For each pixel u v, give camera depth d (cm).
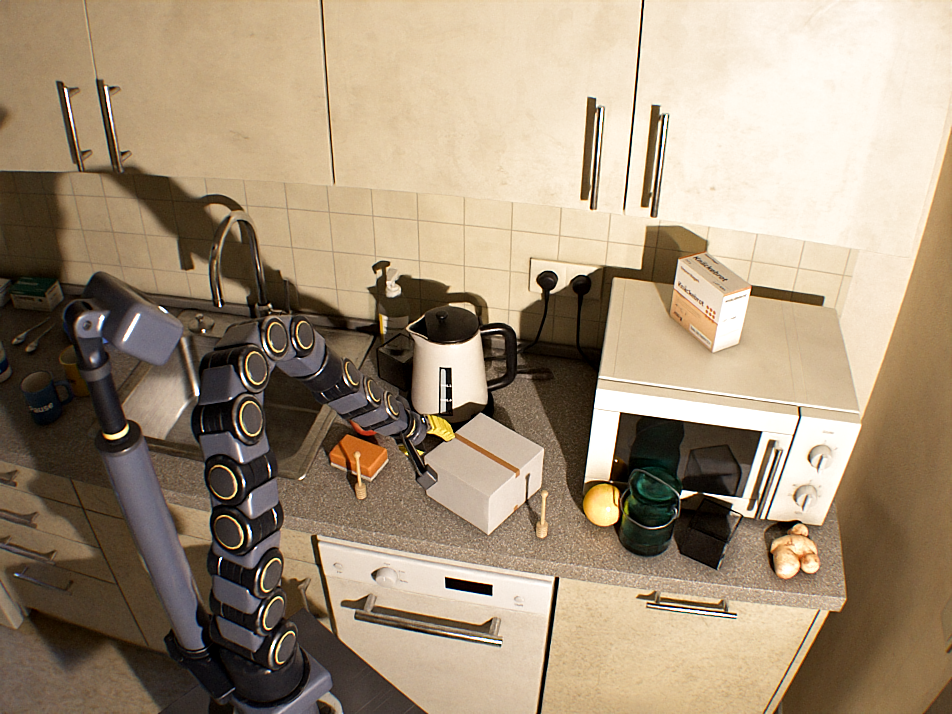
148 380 183.6
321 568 165.7
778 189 121.8
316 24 120.9
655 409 138.2
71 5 125.0
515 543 146.6
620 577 142.2
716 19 108.3
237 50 125.8
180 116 135.3
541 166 128.5
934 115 108.1
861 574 164.6
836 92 110.3
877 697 138.4
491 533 148.4
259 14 121.3
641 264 171.9
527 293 182.2
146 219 191.0
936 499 130.4
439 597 158.0
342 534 150.7
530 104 122.5
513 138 126.5
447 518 151.2
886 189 117.2
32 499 178.1
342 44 122.2
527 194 132.0
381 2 116.9
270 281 194.8
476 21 116.1
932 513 131.1
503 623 158.8
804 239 125.8
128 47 128.6
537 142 126.1
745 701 166.6
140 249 197.1
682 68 113.9
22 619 223.2
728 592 139.3
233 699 97.7
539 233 172.6
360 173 135.7
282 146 135.3
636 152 123.6
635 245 169.5
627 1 109.6
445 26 117.5
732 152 120.0
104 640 226.2
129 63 130.5
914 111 108.6
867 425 178.4
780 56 109.2
